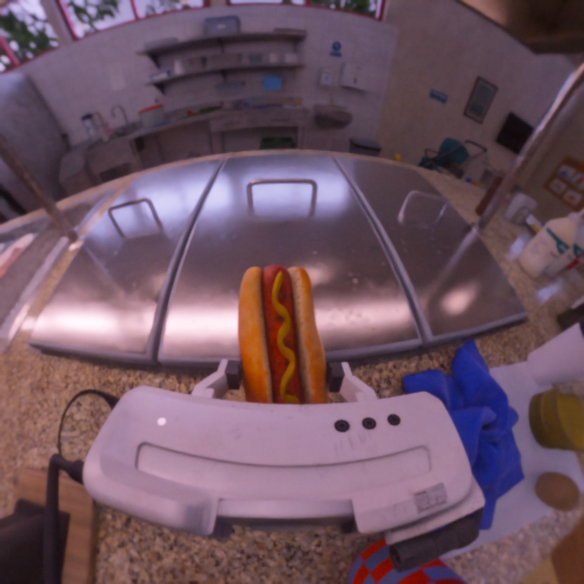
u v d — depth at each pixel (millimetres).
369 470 69
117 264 273
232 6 857
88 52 803
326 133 2267
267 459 73
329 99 1853
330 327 232
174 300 241
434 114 1858
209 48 1165
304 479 66
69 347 182
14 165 147
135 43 908
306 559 100
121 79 1143
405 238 333
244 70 1458
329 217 349
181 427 81
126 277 258
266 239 309
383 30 1067
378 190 432
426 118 1936
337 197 393
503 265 367
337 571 91
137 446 63
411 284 275
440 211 416
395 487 57
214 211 351
